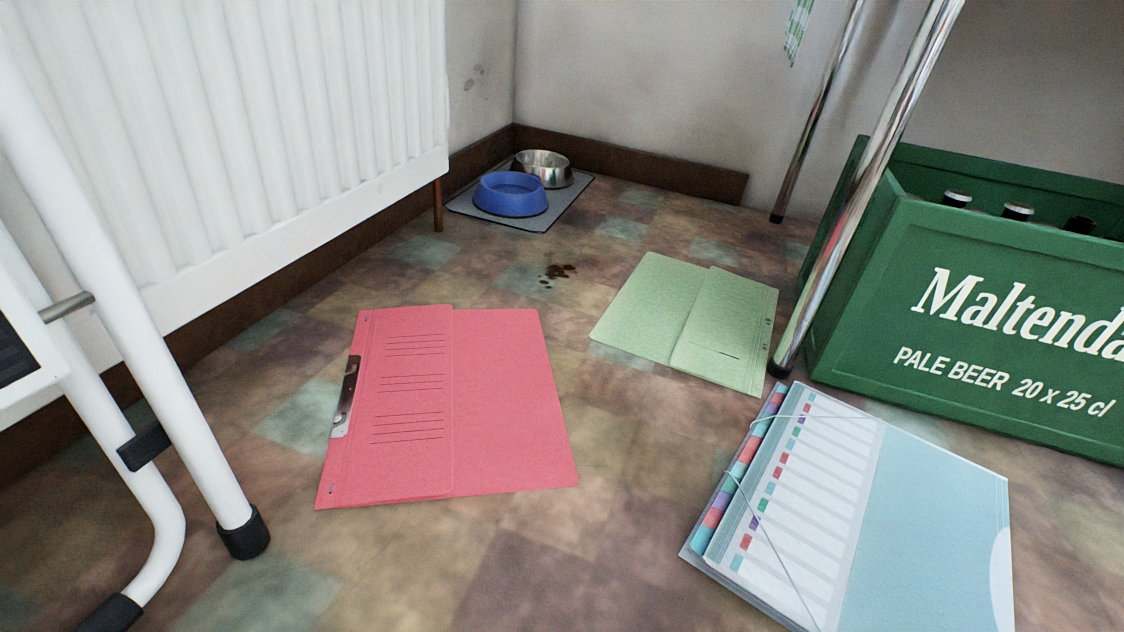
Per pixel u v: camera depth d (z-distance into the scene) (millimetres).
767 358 718
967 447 622
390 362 615
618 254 922
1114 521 556
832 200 812
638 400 619
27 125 240
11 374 247
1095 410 597
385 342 643
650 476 529
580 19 1099
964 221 532
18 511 422
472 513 471
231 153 440
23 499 431
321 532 439
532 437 552
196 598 386
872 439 592
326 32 500
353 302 710
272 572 408
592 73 1148
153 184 386
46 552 399
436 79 701
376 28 559
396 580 414
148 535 419
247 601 388
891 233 558
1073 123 939
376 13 553
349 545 433
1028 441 643
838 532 484
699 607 426
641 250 946
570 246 924
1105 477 609
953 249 552
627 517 487
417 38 640
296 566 414
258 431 516
